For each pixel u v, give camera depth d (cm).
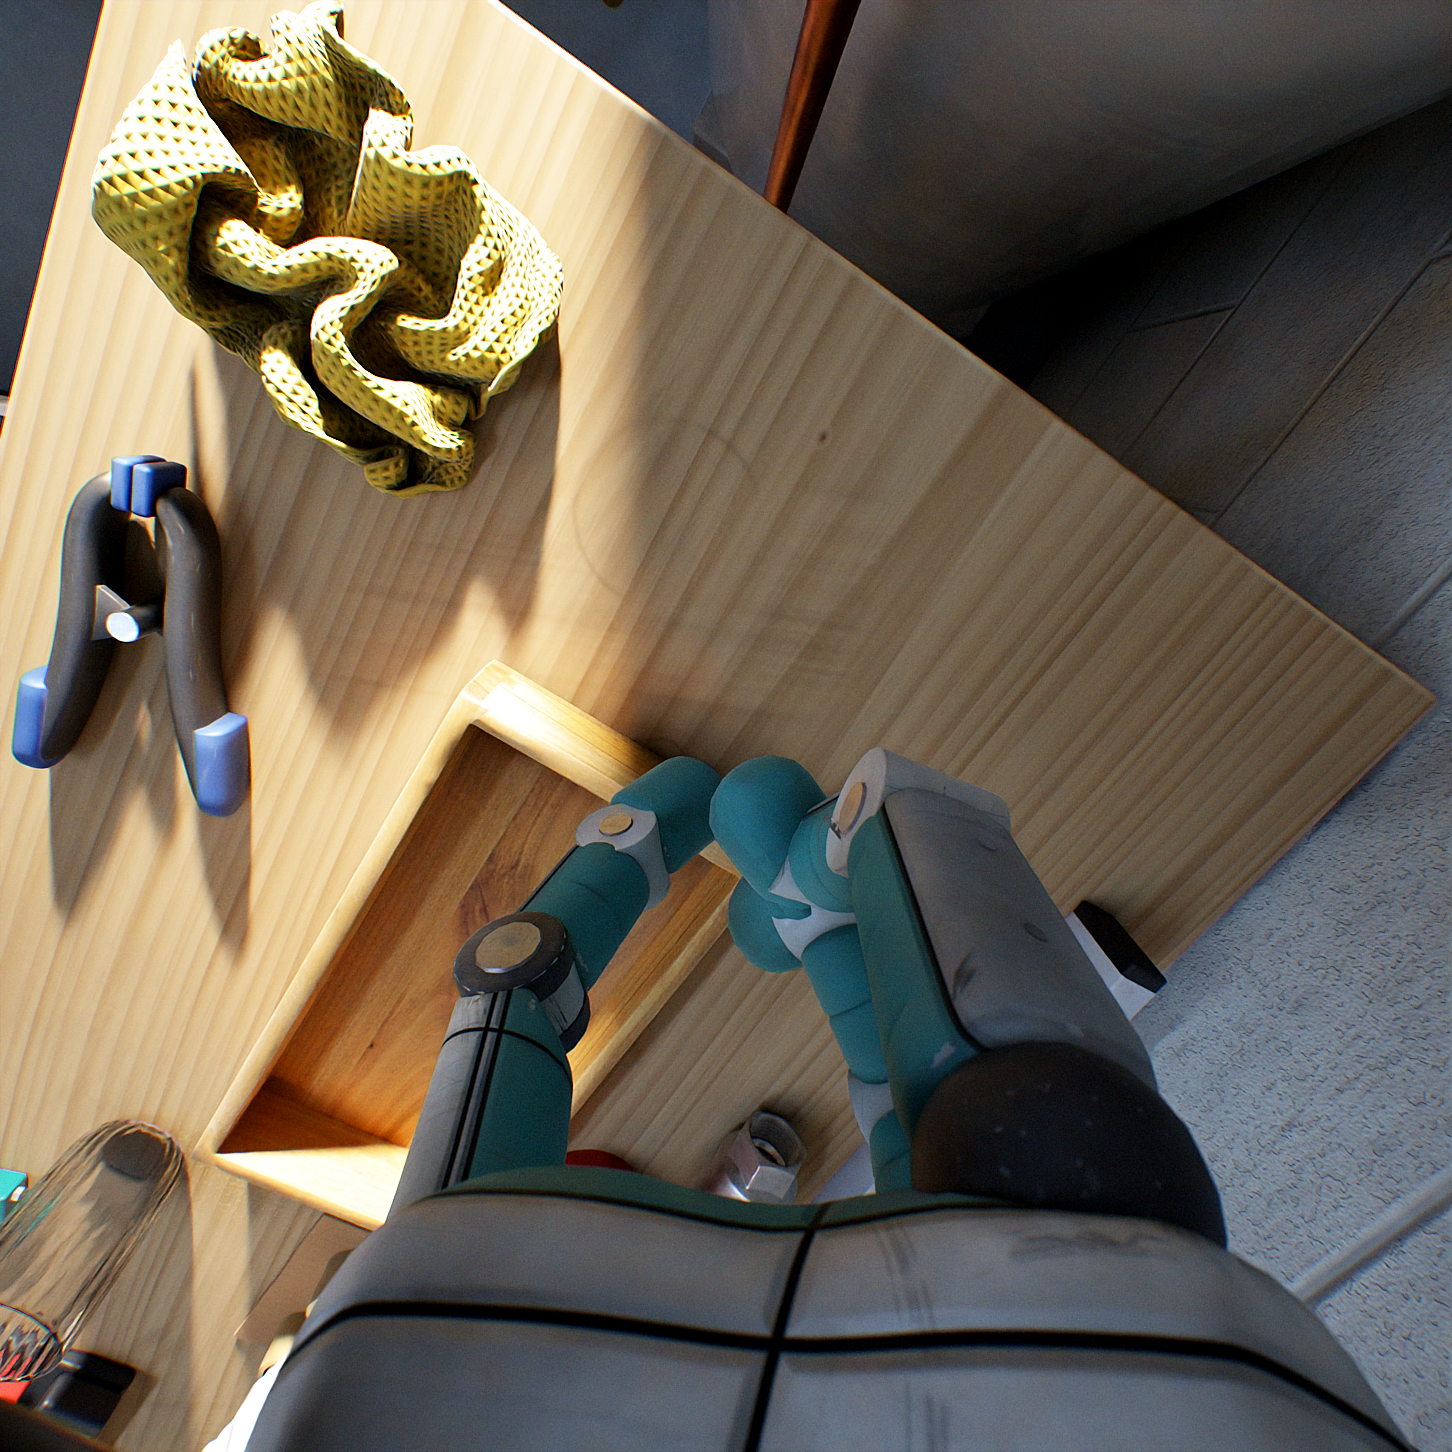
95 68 25.5
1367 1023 32.7
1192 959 41.5
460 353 26.9
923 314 88.4
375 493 30.8
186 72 23.2
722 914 32.6
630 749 33.7
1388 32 25.5
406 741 34.9
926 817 8.0
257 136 25.4
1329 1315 29.0
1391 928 33.7
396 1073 41.2
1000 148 40.6
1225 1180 34.5
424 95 25.9
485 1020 10.1
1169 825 37.3
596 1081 36.1
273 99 24.0
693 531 31.6
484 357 26.8
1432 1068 29.9
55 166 98.4
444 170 24.5
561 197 27.1
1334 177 67.1
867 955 7.3
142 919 38.4
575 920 12.1
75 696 31.8
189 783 35.6
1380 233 57.8
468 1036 10.0
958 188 47.3
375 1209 39.8
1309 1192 31.5
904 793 8.7
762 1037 42.0
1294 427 55.5
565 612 32.8
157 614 31.3
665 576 32.3
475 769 34.4
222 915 38.4
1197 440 65.7
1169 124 33.9
